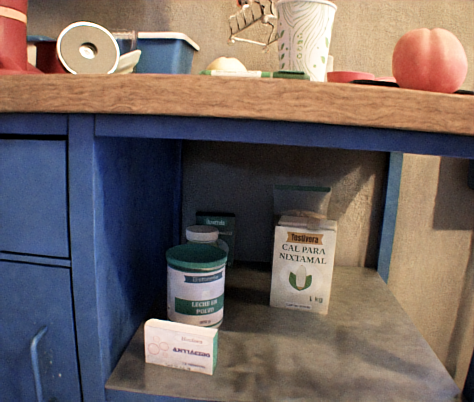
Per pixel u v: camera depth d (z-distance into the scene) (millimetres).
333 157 997
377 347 646
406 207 1009
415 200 1005
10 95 421
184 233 1048
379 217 1017
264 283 901
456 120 403
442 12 920
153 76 411
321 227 752
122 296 634
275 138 443
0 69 455
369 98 405
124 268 640
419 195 1002
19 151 458
